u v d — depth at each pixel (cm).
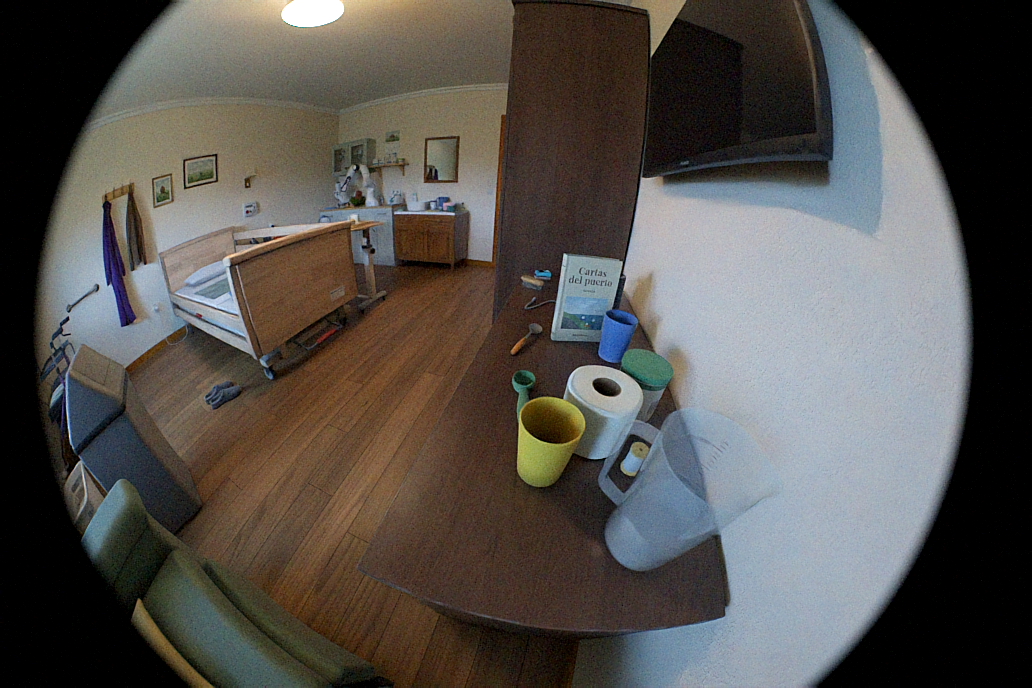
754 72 13.6
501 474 33.3
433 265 377.8
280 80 148.6
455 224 321.1
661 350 61.9
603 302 60.5
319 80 182.6
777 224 23.0
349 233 180.2
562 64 75.4
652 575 20.5
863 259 9.7
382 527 24.9
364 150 316.4
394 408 138.3
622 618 16.7
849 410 10.7
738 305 32.7
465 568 22.2
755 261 28.5
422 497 29.2
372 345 189.3
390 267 362.7
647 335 73.8
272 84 149.2
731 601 14.9
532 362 56.4
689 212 51.3
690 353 46.9
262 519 69.0
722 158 26.6
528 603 19.1
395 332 208.0
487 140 304.1
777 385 22.1
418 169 339.3
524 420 32.1
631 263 101.5
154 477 38.0
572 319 62.3
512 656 46.1
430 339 202.8
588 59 71.8
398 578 20.1
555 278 109.2
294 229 186.5
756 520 18.5
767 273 25.8
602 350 58.5
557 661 44.0
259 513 70.6
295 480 89.9
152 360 123.3
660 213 70.9
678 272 56.8
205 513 57.6
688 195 51.4
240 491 75.1
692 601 16.4
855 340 11.1
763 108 14.9
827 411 13.6
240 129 168.3
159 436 52.9
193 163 128.9
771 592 10.5
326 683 15.0
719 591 16.4
